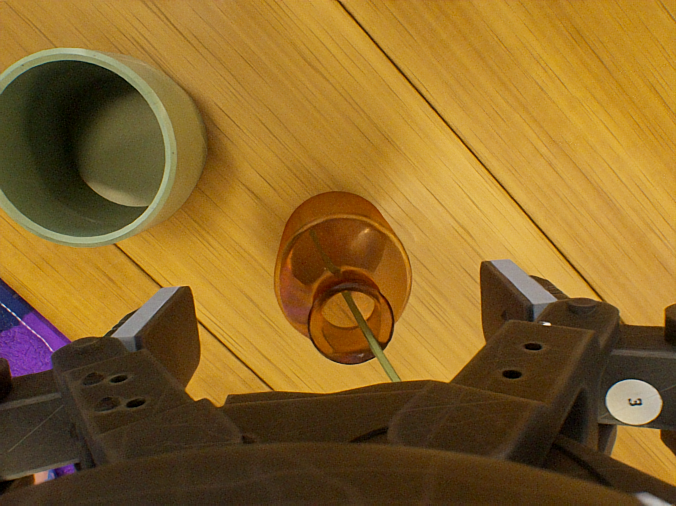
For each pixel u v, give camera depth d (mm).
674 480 281
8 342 249
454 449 51
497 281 129
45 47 227
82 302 251
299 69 232
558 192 247
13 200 181
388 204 246
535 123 241
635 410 96
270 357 259
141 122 230
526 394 64
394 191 245
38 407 98
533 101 238
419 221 248
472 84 236
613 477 58
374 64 233
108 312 252
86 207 220
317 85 234
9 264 246
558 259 254
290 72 232
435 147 241
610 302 259
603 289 258
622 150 244
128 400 71
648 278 258
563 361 71
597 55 235
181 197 200
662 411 95
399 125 239
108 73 219
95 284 249
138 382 76
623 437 275
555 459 62
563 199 248
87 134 230
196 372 260
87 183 234
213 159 239
